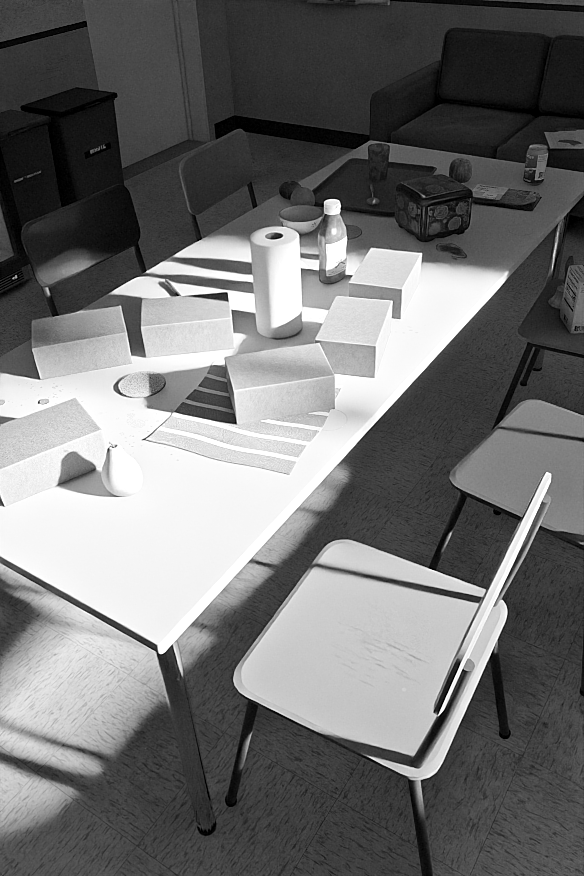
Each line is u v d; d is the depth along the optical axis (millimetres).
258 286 1728
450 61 4258
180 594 1192
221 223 4251
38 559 1264
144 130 5082
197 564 1241
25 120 3775
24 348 1803
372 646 1453
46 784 1735
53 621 2102
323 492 2472
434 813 1650
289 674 1411
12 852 1620
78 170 4095
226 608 2114
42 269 2297
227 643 2021
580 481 1794
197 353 1754
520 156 3752
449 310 1865
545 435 1935
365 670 1411
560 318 2391
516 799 1666
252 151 5215
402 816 1647
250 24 5107
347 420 1530
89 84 4401
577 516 1704
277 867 1576
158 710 1873
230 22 5179
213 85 5276
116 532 1306
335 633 1480
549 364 3007
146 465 1444
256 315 1794
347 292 1960
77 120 3978
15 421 1434
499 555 2227
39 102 4035
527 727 1798
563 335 2310
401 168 2653
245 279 2041
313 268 2077
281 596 2139
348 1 4602
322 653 1445
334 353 1632
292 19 4927
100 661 1992
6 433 1405
